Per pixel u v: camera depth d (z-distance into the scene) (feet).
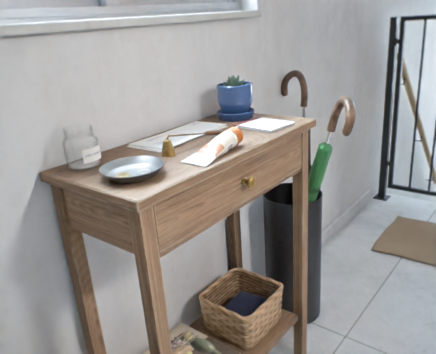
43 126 2.794
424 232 6.817
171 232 2.550
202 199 2.726
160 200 2.351
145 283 2.498
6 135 2.618
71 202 2.807
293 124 3.511
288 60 5.024
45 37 2.703
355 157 7.248
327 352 4.595
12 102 2.612
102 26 2.940
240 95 3.693
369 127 7.527
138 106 3.383
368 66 7.002
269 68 4.740
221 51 4.054
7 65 2.552
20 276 2.849
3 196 2.668
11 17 2.728
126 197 2.288
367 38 6.768
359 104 6.979
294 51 5.095
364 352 4.557
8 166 2.660
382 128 8.084
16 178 2.713
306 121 3.594
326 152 4.133
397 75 7.308
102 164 2.868
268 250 4.862
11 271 2.794
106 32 3.041
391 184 7.984
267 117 3.837
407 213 7.519
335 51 5.955
